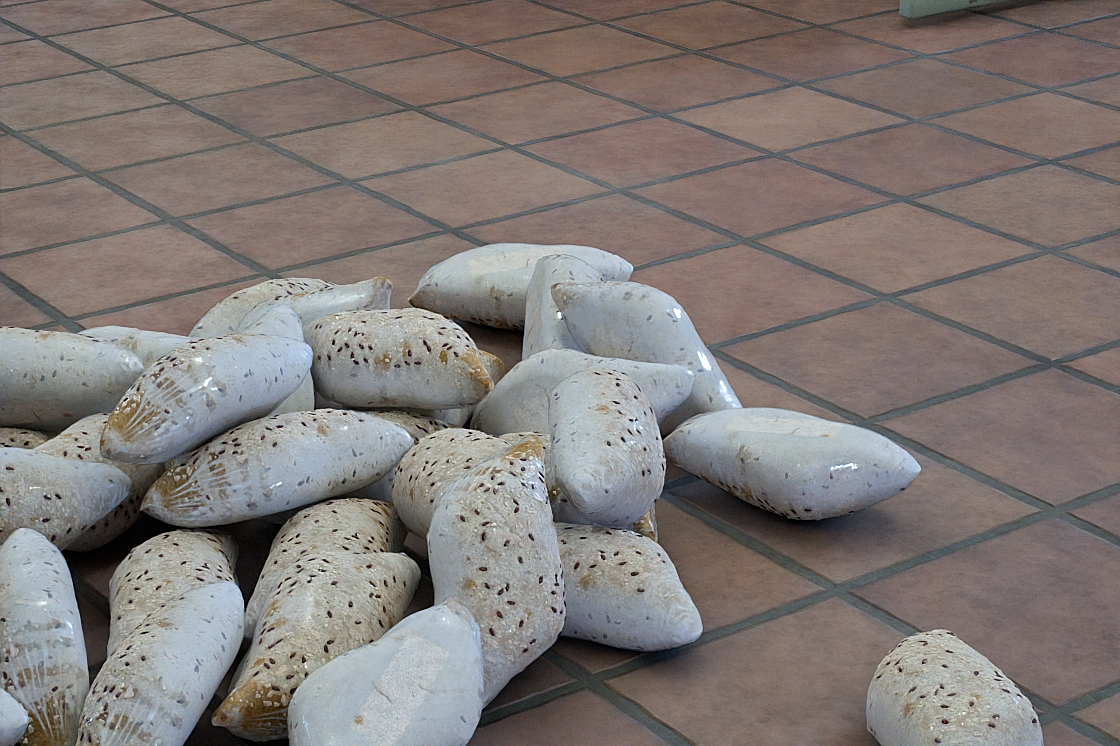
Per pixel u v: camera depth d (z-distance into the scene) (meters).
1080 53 2.164
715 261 1.660
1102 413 1.392
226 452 1.176
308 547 1.150
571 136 1.958
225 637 1.054
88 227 1.767
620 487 1.138
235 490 1.170
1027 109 1.997
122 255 1.705
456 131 1.981
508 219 1.759
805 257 1.662
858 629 1.153
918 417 1.393
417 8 2.401
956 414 1.396
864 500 1.244
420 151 1.929
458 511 1.093
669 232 1.721
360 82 2.137
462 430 1.202
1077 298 1.572
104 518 1.233
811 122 1.978
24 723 1.013
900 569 1.211
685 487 1.311
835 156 1.886
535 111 2.032
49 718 1.046
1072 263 1.636
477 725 1.077
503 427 1.340
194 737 1.074
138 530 1.278
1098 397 1.414
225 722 1.038
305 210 1.792
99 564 1.241
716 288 1.608
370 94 2.098
